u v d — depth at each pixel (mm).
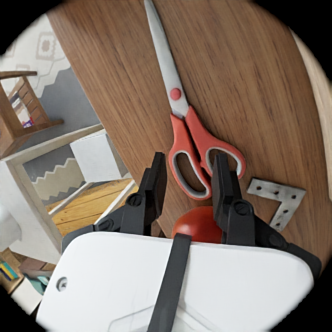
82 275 57
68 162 1385
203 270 54
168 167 203
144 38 151
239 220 80
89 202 1527
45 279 1281
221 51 138
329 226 170
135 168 218
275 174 168
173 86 155
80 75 185
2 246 459
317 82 111
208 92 156
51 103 1186
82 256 62
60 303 50
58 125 1252
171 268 54
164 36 141
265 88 140
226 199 92
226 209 92
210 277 52
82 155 976
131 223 86
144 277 54
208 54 142
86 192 1481
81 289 53
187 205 218
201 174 182
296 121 142
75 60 179
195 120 160
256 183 174
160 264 57
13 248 627
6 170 383
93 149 933
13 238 493
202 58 145
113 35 157
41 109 1084
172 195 218
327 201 161
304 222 179
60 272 58
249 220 80
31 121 1125
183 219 175
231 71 142
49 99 1177
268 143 158
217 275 52
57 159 1411
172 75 152
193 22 134
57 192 1608
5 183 412
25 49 1053
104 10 147
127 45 158
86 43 167
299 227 184
